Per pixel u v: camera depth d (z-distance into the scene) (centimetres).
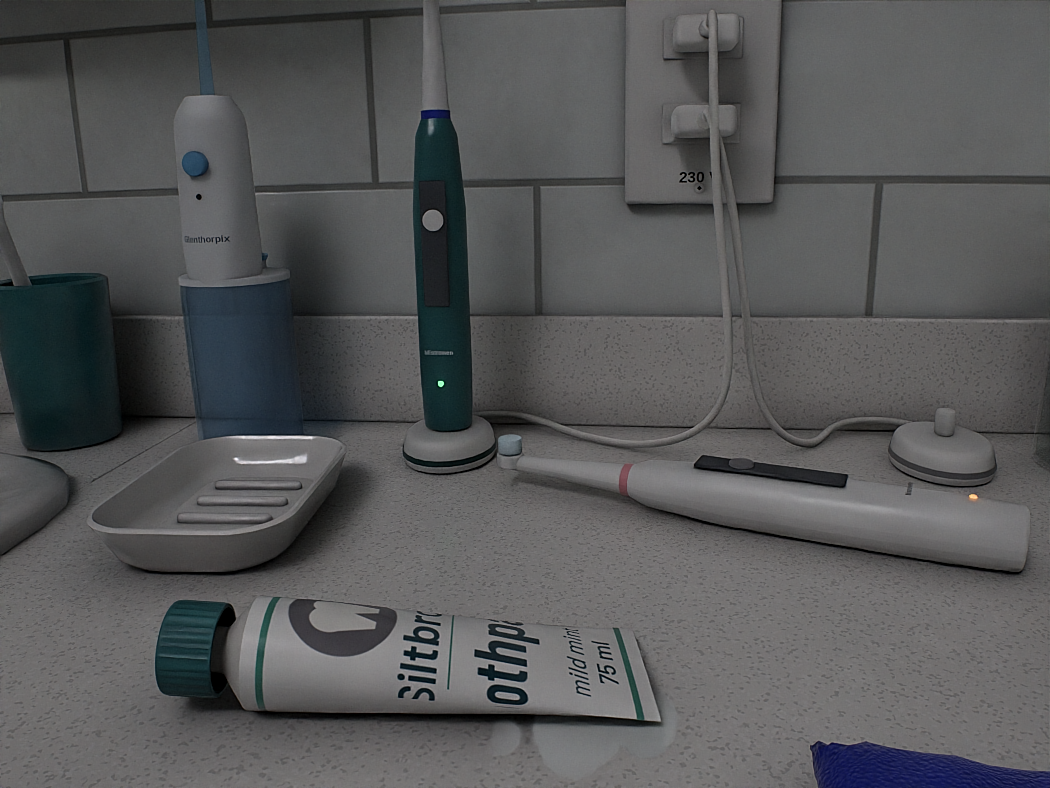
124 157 52.3
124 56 50.6
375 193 50.9
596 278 50.6
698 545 35.4
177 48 50.1
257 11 48.9
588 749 22.7
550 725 23.8
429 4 40.8
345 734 23.6
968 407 49.0
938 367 48.7
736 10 44.9
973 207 46.8
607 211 49.5
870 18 44.9
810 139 47.0
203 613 24.1
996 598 30.2
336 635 23.7
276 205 51.9
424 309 44.1
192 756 22.7
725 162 40.6
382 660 23.4
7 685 25.9
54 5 50.3
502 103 48.6
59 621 29.8
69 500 41.5
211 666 24.1
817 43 45.6
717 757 22.4
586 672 24.5
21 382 47.7
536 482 43.0
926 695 24.7
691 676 26.1
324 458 42.8
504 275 51.3
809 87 46.3
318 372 53.7
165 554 32.4
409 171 50.3
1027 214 46.5
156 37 50.0
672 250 49.6
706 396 50.9
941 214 47.1
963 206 46.9
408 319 52.0
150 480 38.3
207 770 22.1
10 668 26.8
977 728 23.1
